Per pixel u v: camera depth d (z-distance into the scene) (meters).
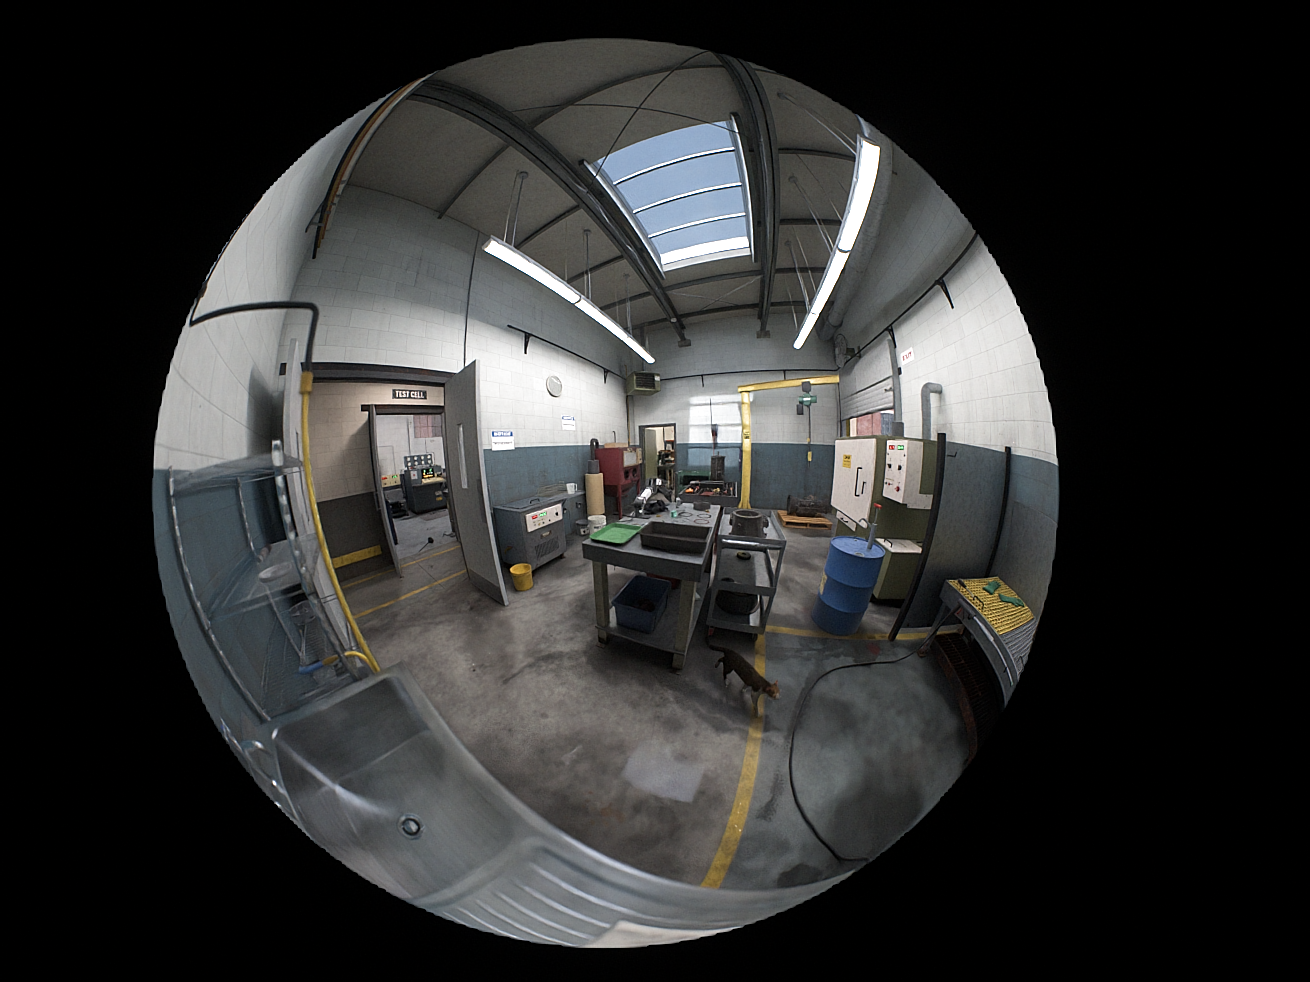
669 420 5.896
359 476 2.394
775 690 0.830
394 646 1.356
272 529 0.664
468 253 1.903
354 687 0.326
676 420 5.801
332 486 2.051
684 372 5.430
